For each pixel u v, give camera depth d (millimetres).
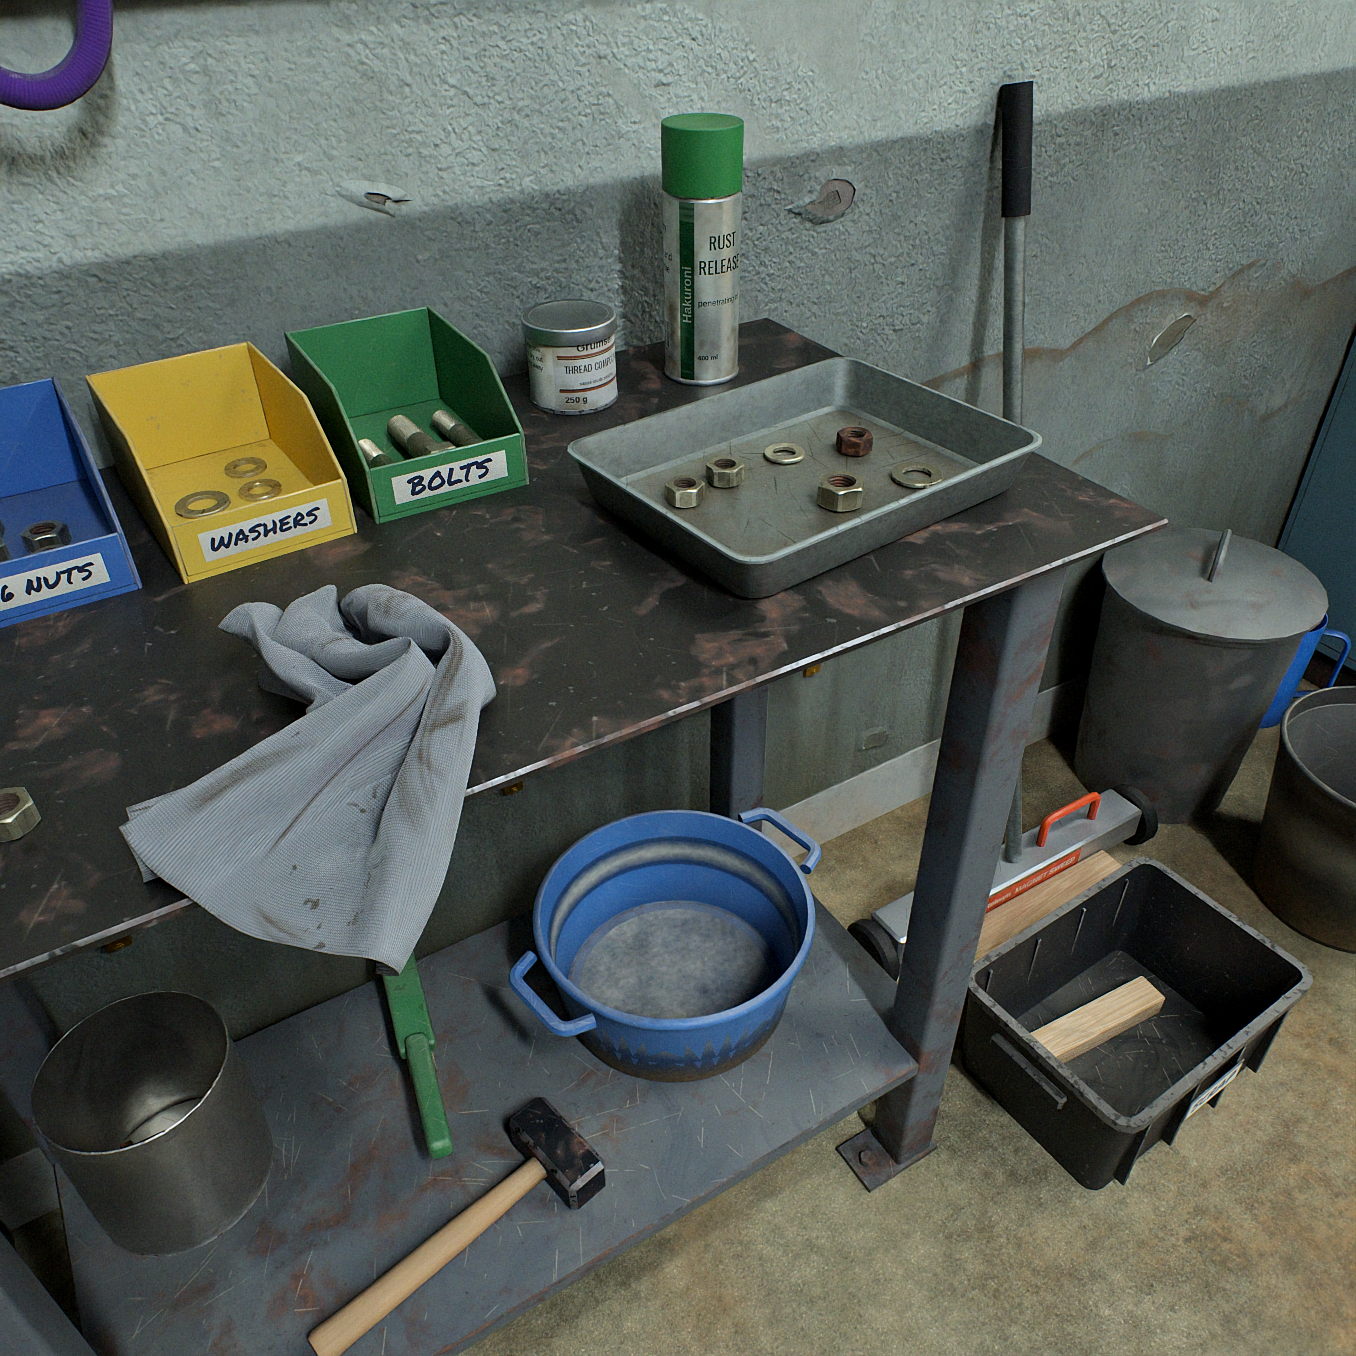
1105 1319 1116
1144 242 1336
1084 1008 1372
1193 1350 1092
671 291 908
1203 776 1607
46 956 467
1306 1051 1359
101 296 786
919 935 1040
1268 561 1536
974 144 1124
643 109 923
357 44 788
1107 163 1236
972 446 814
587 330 859
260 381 821
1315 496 1818
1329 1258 1162
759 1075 1115
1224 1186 1224
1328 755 1569
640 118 926
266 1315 937
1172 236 1358
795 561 666
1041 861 1498
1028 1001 1392
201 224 796
